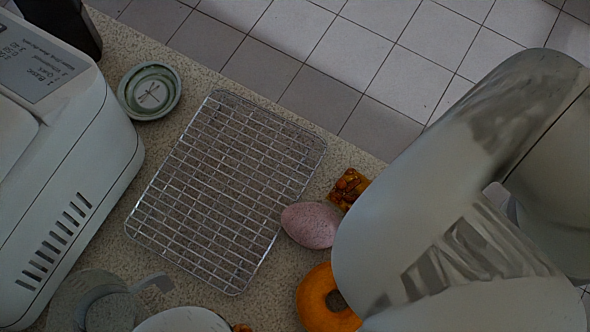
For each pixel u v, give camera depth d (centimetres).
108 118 73.9
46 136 64.3
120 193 86.3
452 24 196.5
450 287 25.8
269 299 82.9
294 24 198.4
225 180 89.0
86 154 73.1
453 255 26.2
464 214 27.1
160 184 89.1
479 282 25.7
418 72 190.8
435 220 26.7
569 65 30.0
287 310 82.3
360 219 28.6
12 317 75.3
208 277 84.2
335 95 189.0
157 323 35.7
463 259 26.1
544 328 25.3
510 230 27.6
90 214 81.2
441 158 28.0
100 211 83.4
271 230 84.3
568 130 28.6
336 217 82.0
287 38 196.6
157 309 82.9
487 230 26.9
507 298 25.5
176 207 87.8
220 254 85.3
